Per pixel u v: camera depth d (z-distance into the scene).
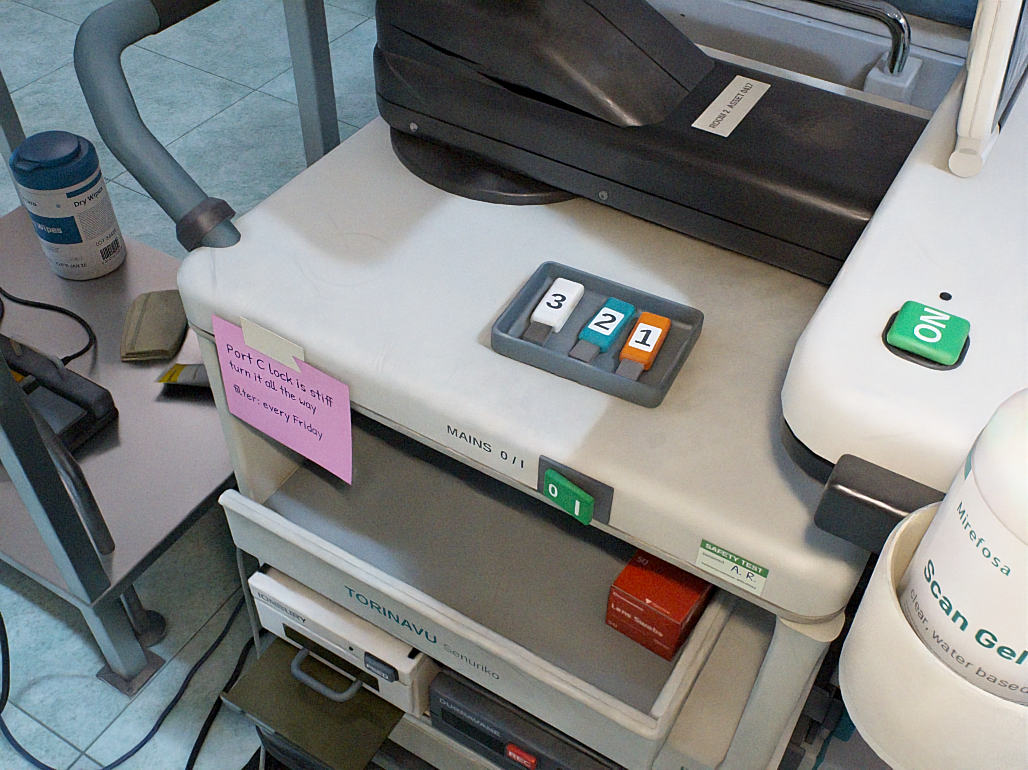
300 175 0.667
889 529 0.335
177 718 1.142
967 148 0.416
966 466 0.255
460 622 0.659
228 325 0.586
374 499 0.763
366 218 0.635
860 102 0.603
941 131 0.451
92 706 1.150
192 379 1.248
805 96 0.606
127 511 1.132
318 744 0.880
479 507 0.760
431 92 0.632
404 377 0.539
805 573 0.463
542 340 0.545
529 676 0.646
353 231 0.625
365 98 2.101
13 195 1.827
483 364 0.546
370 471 0.782
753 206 0.560
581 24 0.592
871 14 0.939
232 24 2.312
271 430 0.633
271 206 0.641
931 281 0.376
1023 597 0.242
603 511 0.506
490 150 0.636
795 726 0.722
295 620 0.784
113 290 1.394
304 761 0.886
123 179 1.873
